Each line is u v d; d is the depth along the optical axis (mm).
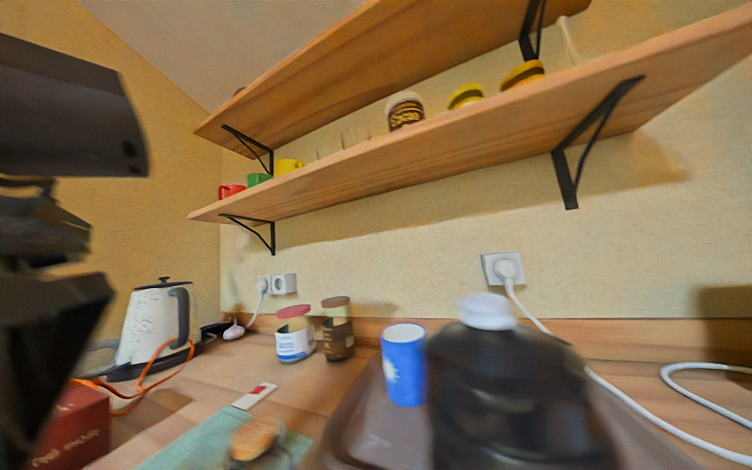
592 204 325
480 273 389
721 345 245
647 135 303
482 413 53
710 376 231
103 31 549
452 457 58
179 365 436
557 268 338
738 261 254
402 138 270
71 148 96
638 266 295
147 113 622
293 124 575
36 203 117
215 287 742
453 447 58
